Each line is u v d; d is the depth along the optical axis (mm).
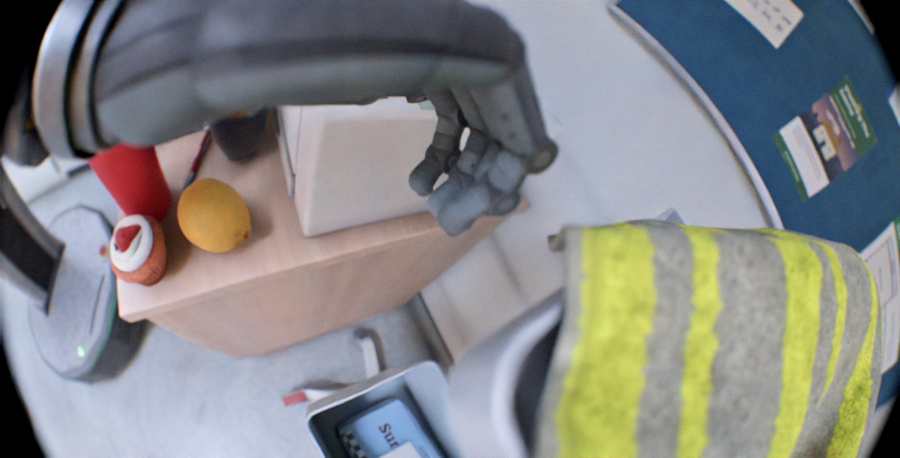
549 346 91
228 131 240
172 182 242
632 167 406
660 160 366
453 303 899
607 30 359
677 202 359
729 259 56
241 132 253
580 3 372
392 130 223
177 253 220
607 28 357
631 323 62
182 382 557
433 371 311
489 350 65
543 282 608
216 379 637
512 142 94
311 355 852
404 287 778
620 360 62
